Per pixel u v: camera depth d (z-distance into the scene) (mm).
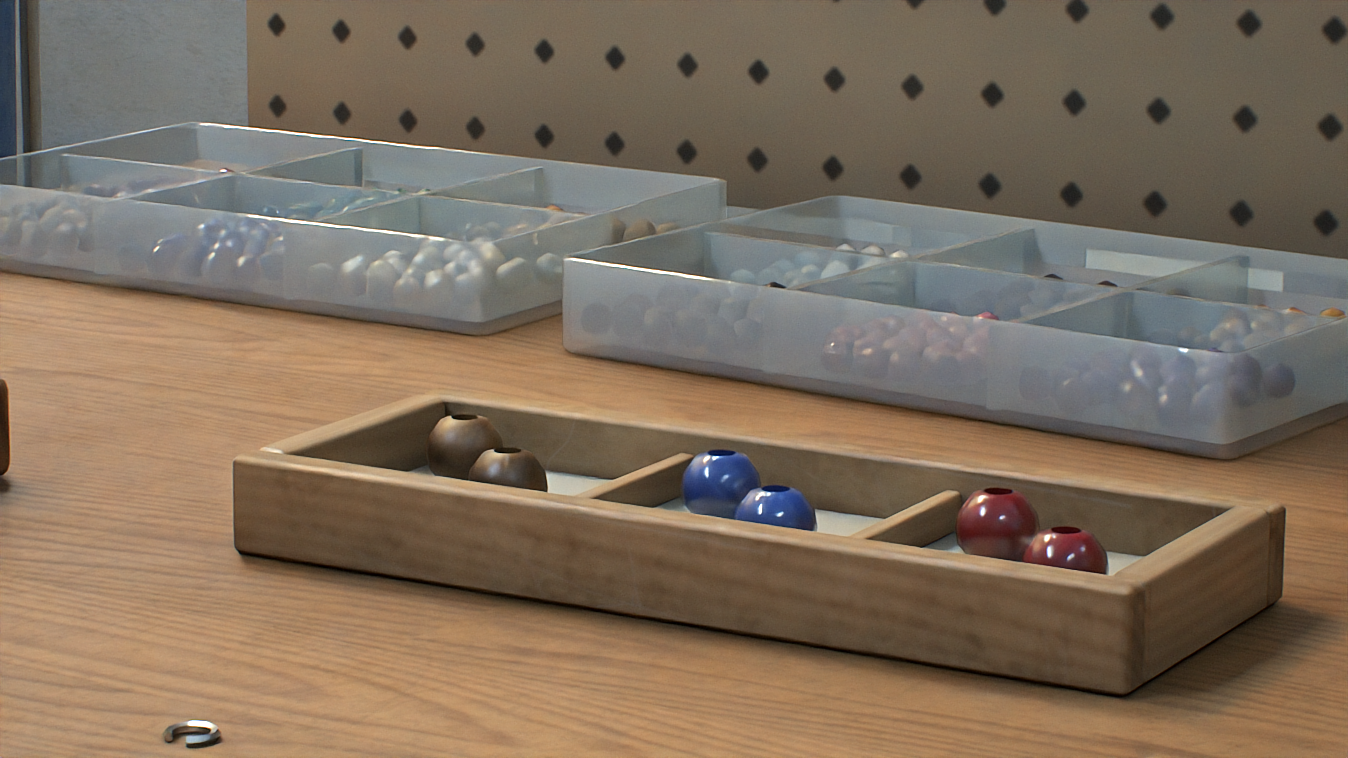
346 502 759
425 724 667
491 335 986
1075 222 1090
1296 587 759
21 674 695
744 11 1138
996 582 693
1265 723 673
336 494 760
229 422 889
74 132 3741
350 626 726
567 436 812
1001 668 695
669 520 725
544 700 681
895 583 703
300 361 954
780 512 738
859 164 1125
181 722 662
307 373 940
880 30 1114
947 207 1112
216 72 3654
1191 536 716
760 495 740
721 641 718
